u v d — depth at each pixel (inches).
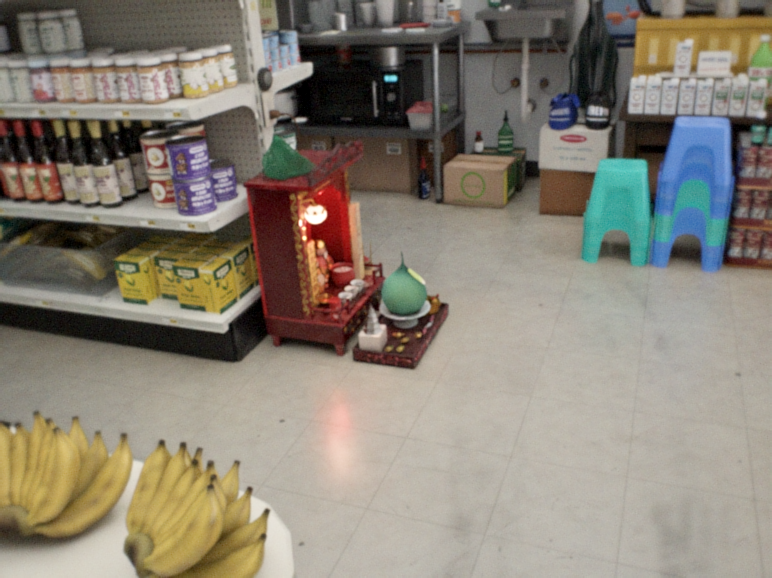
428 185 157.19
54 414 89.66
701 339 97.04
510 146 158.39
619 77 152.32
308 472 76.88
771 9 121.13
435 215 147.97
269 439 82.54
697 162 110.69
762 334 97.27
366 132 152.88
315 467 77.56
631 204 116.45
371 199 159.90
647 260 119.86
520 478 74.06
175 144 87.27
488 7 151.24
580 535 66.45
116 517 30.17
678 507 68.91
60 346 105.87
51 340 107.76
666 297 108.83
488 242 132.97
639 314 104.47
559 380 90.09
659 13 132.93
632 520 67.75
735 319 101.45
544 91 153.45
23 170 97.13
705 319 101.97
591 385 88.66
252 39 92.81
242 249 99.49
